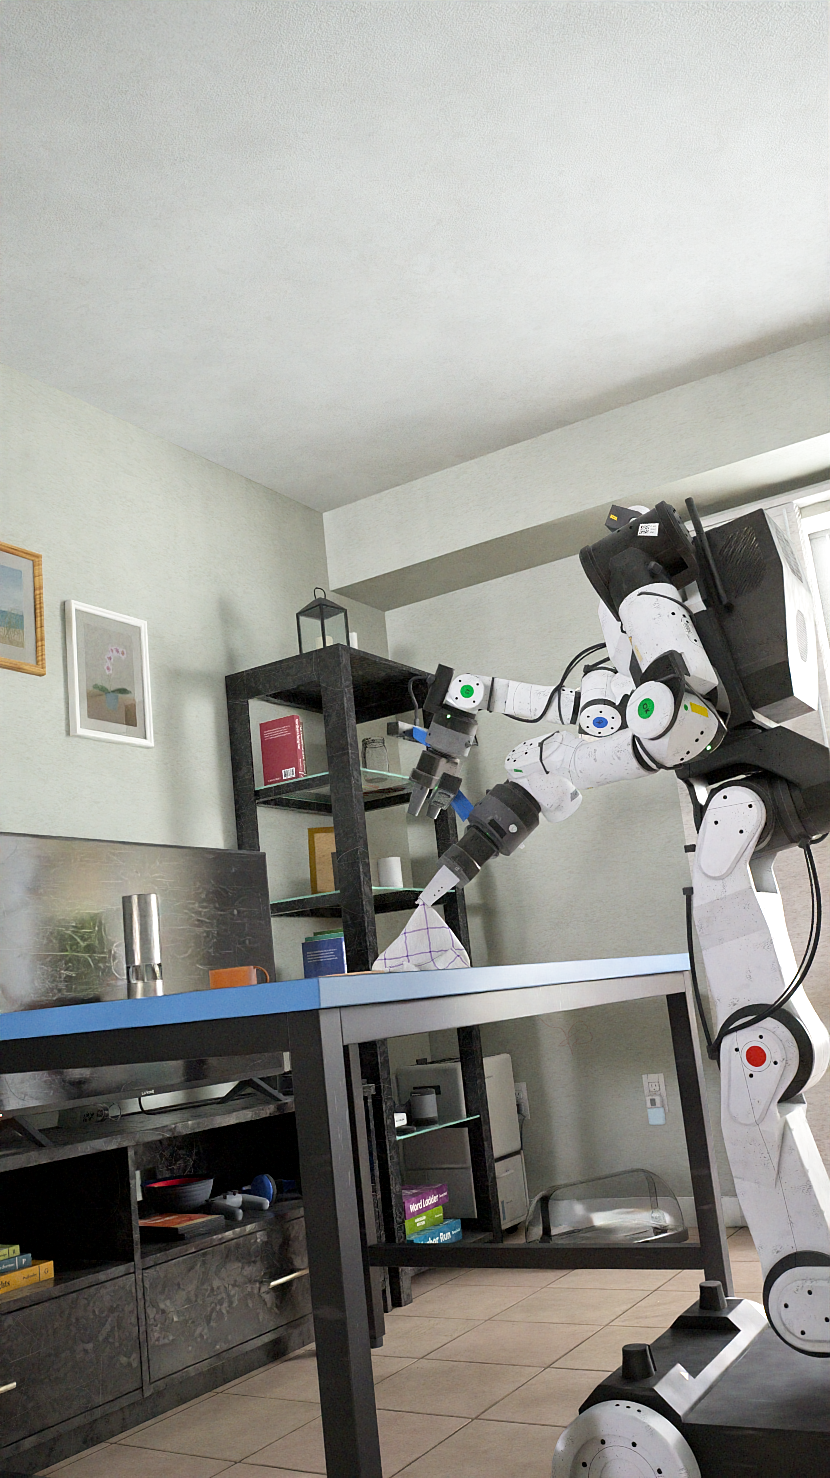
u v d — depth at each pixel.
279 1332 2.661
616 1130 3.805
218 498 3.797
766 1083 1.713
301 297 2.976
